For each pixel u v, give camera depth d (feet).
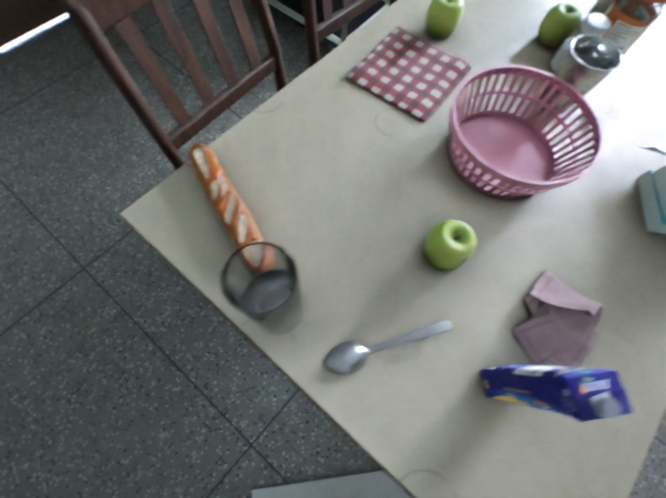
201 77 2.381
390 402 1.326
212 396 3.531
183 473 3.269
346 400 1.321
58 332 3.696
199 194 1.629
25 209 4.219
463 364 1.392
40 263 3.973
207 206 1.607
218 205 1.519
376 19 2.156
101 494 3.178
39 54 5.183
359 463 3.368
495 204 1.685
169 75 5.146
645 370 1.417
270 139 1.769
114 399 3.479
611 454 1.294
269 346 1.383
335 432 3.460
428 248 1.458
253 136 1.772
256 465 3.321
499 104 1.934
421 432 1.292
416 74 1.961
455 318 1.462
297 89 1.906
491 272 1.549
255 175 1.683
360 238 1.582
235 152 1.729
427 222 1.630
